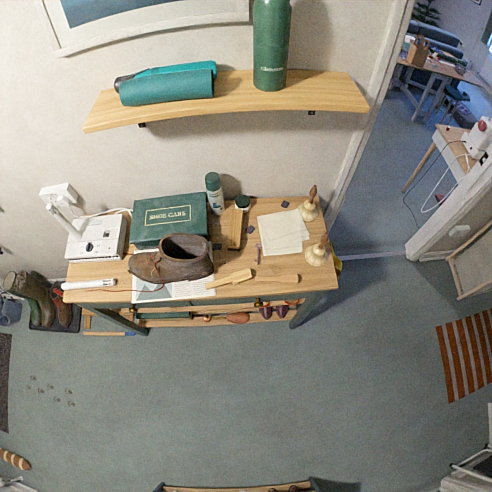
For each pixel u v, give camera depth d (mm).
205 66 530
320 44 532
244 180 991
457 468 1033
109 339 1631
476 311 1621
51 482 1115
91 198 993
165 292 897
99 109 546
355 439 1317
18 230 1124
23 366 1504
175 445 1334
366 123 737
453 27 3502
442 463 1143
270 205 1044
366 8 430
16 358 1526
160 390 1491
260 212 1031
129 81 486
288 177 989
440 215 1422
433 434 1259
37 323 1607
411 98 2615
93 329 1659
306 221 1010
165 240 782
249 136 804
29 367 1505
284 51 457
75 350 1587
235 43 530
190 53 543
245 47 541
